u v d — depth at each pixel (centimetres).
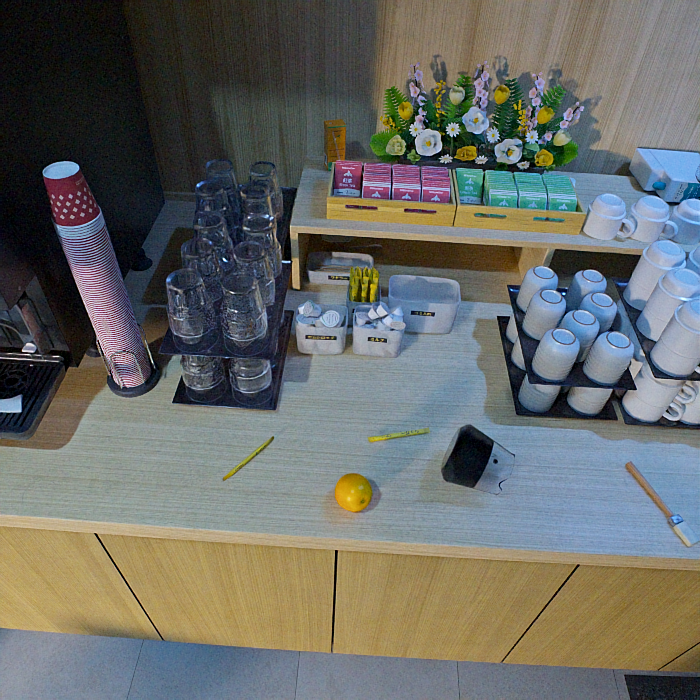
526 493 102.7
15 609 139.0
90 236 89.4
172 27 134.2
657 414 113.0
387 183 129.1
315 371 121.5
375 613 127.6
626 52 133.2
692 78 136.5
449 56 136.1
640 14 127.3
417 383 120.3
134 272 142.5
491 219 126.7
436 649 144.1
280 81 142.3
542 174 135.1
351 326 131.8
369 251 152.7
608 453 109.6
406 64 137.9
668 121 144.4
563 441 111.2
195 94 145.6
